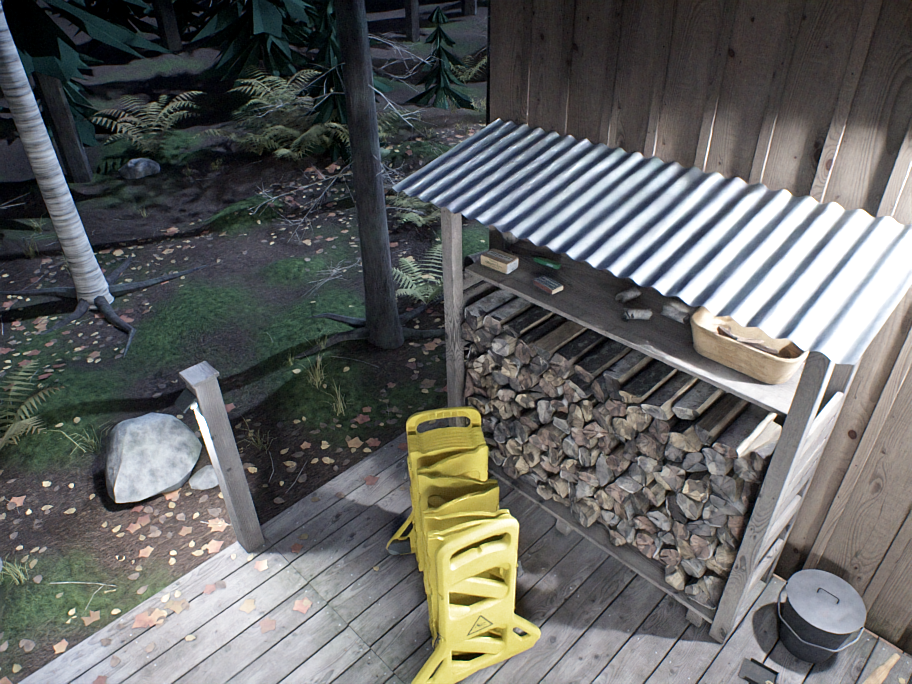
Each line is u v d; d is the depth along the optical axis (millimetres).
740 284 1799
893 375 2059
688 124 2207
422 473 2332
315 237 5548
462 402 3184
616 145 2440
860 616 2306
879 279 1703
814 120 1923
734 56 2008
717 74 2060
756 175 2107
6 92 3962
